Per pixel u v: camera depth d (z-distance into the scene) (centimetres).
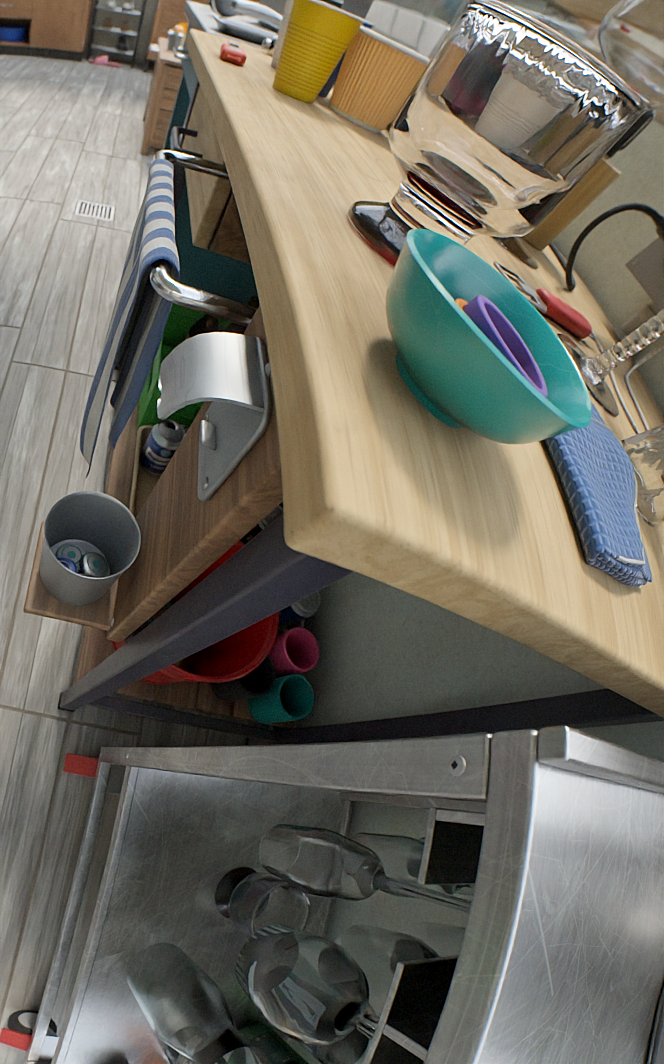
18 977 78.8
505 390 7.1
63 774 86.6
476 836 12.9
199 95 34.3
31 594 44.2
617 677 10.5
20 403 102.3
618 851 7.9
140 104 160.0
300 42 14.9
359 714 60.6
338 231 13.3
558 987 7.0
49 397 102.9
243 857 55.2
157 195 22.4
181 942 53.0
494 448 10.9
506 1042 6.8
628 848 7.9
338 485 10.1
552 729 8.2
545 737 8.4
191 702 75.2
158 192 22.5
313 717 73.2
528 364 8.0
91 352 106.5
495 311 7.8
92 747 87.6
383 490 10.1
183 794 56.9
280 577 18.0
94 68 180.9
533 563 9.9
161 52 92.5
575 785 8.4
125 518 37.4
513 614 10.5
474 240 15.6
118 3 145.3
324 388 10.8
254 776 27.2
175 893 54.4
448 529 10.0
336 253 12.7
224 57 21.6
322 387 10.8
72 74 173.8
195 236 36.6
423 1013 11.5
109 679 49.6
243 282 75.4
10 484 97.8
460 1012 8.2
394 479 10.2
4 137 139.5
